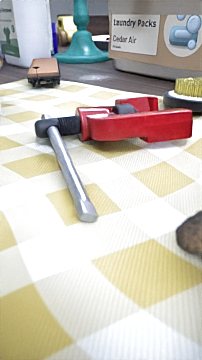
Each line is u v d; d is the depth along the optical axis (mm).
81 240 134
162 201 158
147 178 179
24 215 151
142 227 141
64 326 99
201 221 113
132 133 202
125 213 150
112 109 231
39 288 112
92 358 90
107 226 142
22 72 478
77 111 219
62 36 732
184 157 201
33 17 475
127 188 170
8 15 484
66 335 96
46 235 137
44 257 126
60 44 755
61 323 100
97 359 89
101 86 383
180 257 123
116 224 143
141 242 132
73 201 158
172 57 368
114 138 201
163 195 163
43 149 219
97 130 202
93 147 219
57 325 99
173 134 210
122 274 117
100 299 107
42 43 498
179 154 205
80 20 533
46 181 178
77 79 422
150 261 122
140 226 141
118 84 389
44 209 154
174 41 360
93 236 136
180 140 226
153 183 174
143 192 166
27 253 128
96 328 98
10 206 158
